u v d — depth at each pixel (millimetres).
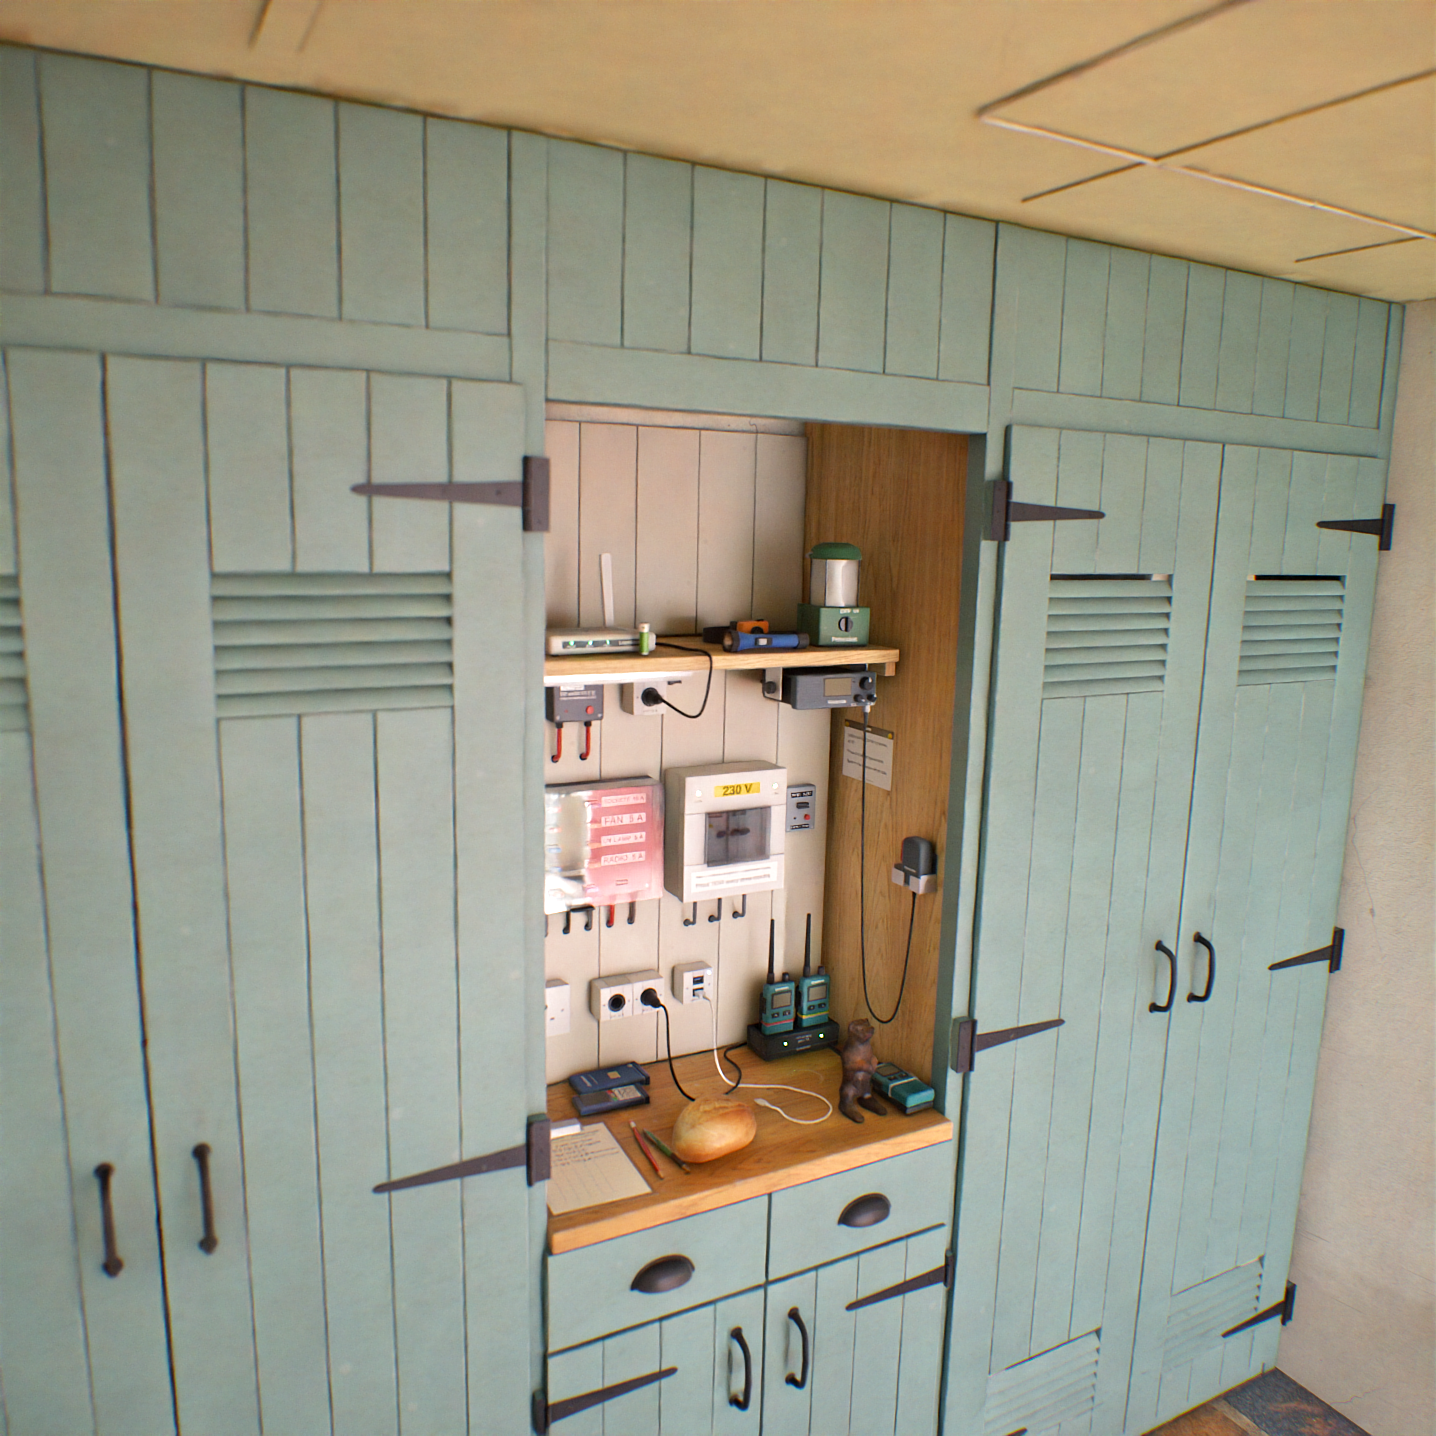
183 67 1157
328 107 1232
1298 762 2184
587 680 1699
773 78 1166
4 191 1105
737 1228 1714
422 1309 1488
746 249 1494
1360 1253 2346
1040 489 1767
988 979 1880
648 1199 1649
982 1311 2006
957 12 1000
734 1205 1705
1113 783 1947
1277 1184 2383
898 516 1949
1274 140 1295
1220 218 1628
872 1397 1911
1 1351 1249
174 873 1262
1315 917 2292
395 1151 1436
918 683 1928
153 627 1213
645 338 1448
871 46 1079
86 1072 1250
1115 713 1923
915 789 1951
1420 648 2176
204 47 1106
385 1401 1484
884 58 1107
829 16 1017
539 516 1394
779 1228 1753
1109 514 1845
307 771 1313
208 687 1249
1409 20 975
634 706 1894
